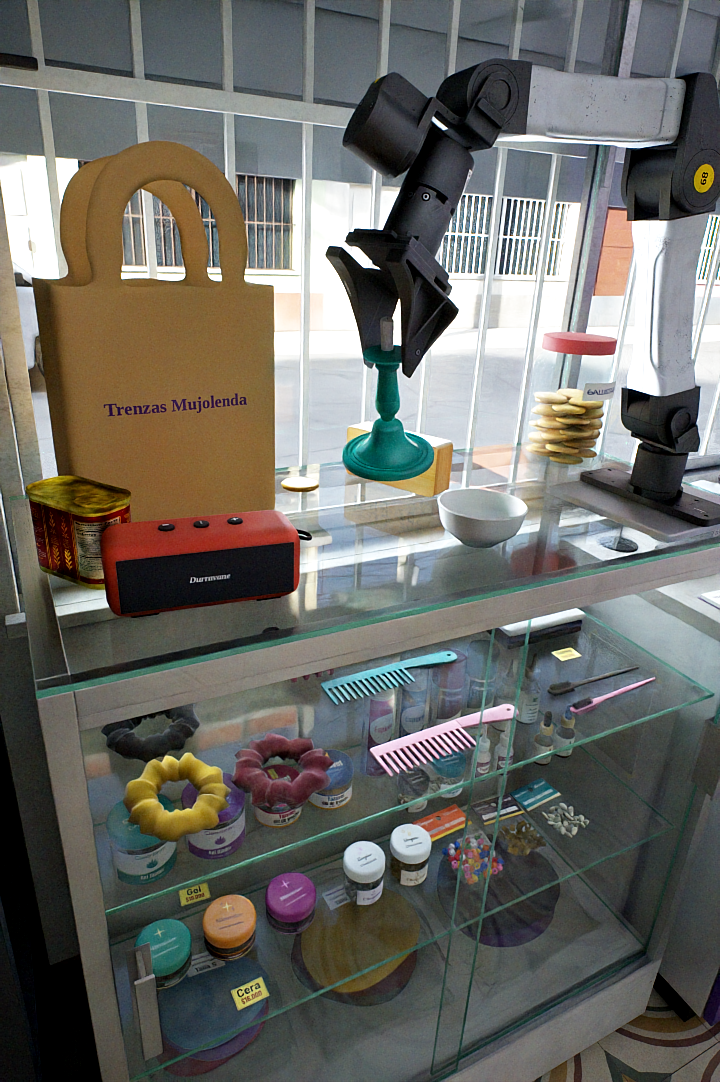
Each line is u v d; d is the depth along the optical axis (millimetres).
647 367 827
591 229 1215
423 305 660
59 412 709
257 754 818
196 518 623
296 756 825
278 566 613
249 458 790
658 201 744
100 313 652
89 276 732
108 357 671
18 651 963
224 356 731
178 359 704
